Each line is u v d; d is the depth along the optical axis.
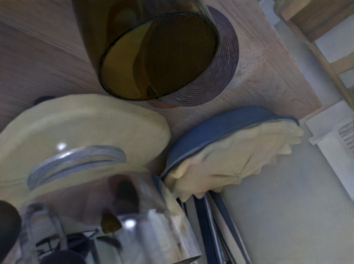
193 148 0.463
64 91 0.321
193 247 0.323
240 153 0.494
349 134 1.424
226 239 1.242
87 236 0.273
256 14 0.333
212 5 0.298
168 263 0.284
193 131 0.501
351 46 1.488
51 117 0.299
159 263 0.279
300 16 1.182
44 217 0.289
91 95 0.322
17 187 0.381
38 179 0.364
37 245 0.276
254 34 0.362
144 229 0.290
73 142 0.342
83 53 0.288
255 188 1.586
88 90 0.334
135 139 0.391
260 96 0.509
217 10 0.277
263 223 1.536
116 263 0.266
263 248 1.514
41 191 0.310
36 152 0.331
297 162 1.511
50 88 0.310
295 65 0.464
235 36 0.288
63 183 0.309
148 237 0.288
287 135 0.546
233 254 1.226
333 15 1.261
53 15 0.243
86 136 0.342
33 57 0.270
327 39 1.548
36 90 0.305
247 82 0.453
